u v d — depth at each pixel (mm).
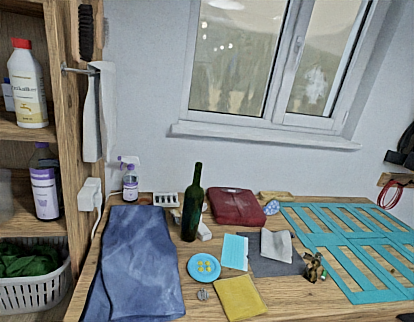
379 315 756
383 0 1094
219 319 634
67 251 1137
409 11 1075
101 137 699
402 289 825
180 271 763
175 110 1058
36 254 1021
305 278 809
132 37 910
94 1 761
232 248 892
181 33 936
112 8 860
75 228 718
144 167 1141
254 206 1110
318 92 1261
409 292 818
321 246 982
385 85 1209
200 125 1124
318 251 946
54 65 528
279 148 1242
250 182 1296
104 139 689
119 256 756
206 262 789
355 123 1288
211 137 1144
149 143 1097
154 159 1134
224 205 1076
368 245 1038
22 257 964
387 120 1302
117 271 703
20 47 552
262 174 1289
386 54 1140
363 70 1243
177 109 1058
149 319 596
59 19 514
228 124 1224
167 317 615
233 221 1011
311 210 1249
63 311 921
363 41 1156
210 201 1153
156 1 877
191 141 1133
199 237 920
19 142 974
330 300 743
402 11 1076
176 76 1000
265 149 1228
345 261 914
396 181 1428
